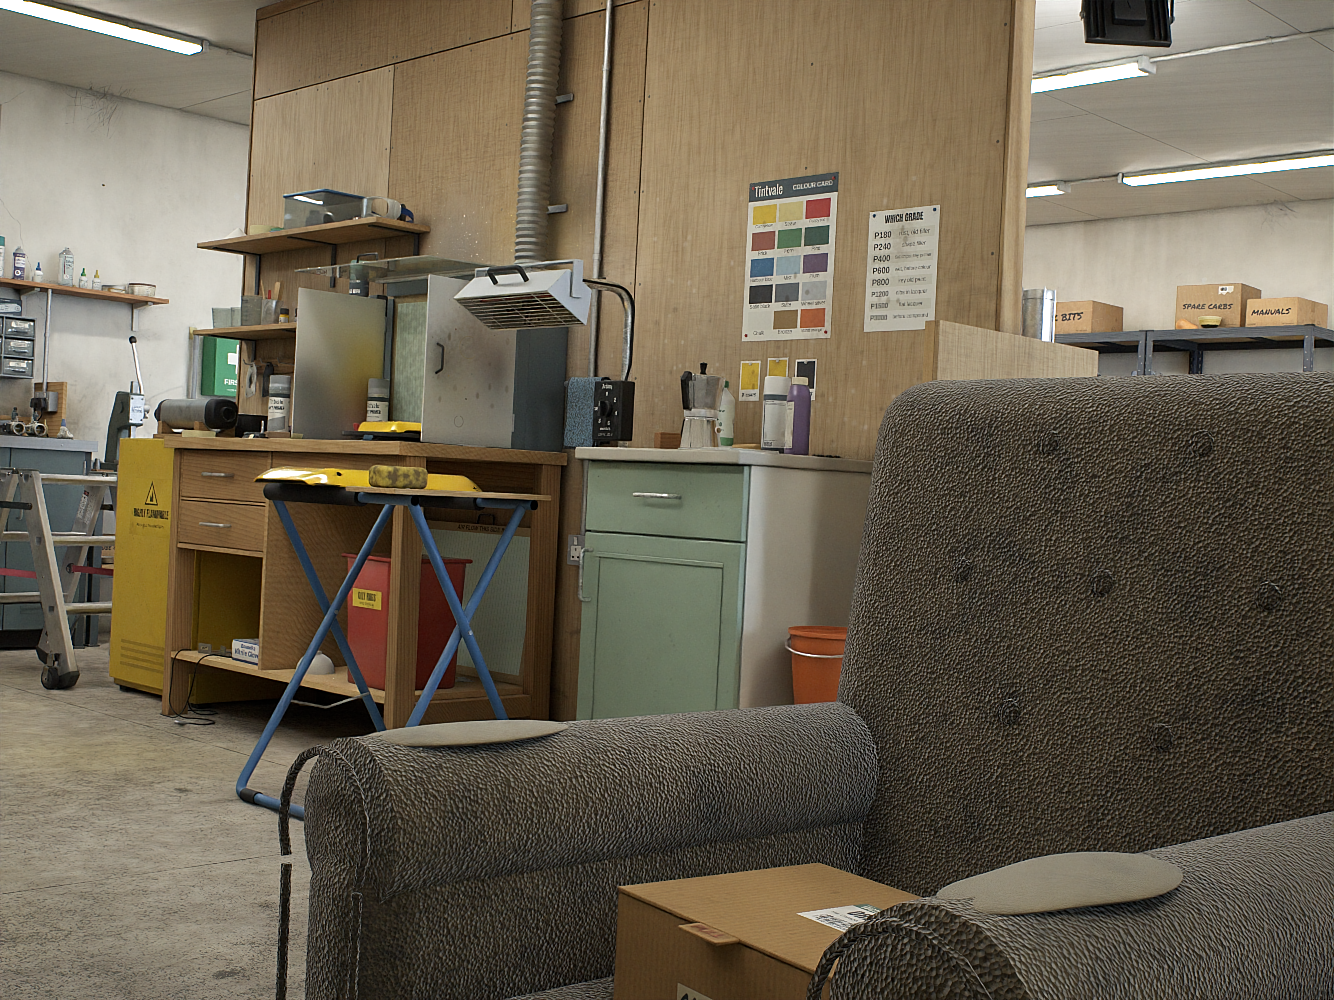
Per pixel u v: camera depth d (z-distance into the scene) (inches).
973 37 147.28
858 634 60.71
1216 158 302.09
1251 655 48.79
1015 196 145.23
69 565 243.30
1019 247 146.05
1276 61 236.32
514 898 48.01
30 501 224.47
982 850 54.63
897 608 59.41
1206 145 291.99
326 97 222.12
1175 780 49.86
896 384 152.28
